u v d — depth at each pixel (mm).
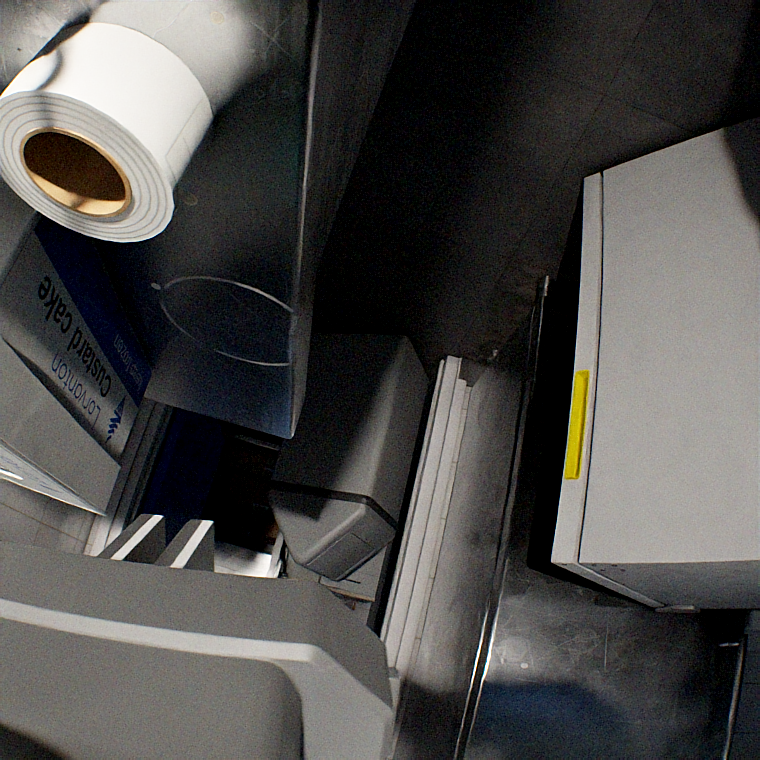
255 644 93
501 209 1416
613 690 1109
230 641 93
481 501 1513
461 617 1370
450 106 1166
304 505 1882
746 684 1806
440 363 2194
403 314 1977
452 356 2156
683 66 910
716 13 784
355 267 1794
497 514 1341
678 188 1015
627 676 1124
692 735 1080
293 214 208
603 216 1158
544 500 1256
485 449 1625
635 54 924
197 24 138
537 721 1069
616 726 1078
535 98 1089
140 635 91
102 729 69
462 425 2059
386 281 1825
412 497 1986
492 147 1241
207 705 79
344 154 438
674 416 843
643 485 833
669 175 1045
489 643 1125
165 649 90
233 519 3582
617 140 1123
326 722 95
